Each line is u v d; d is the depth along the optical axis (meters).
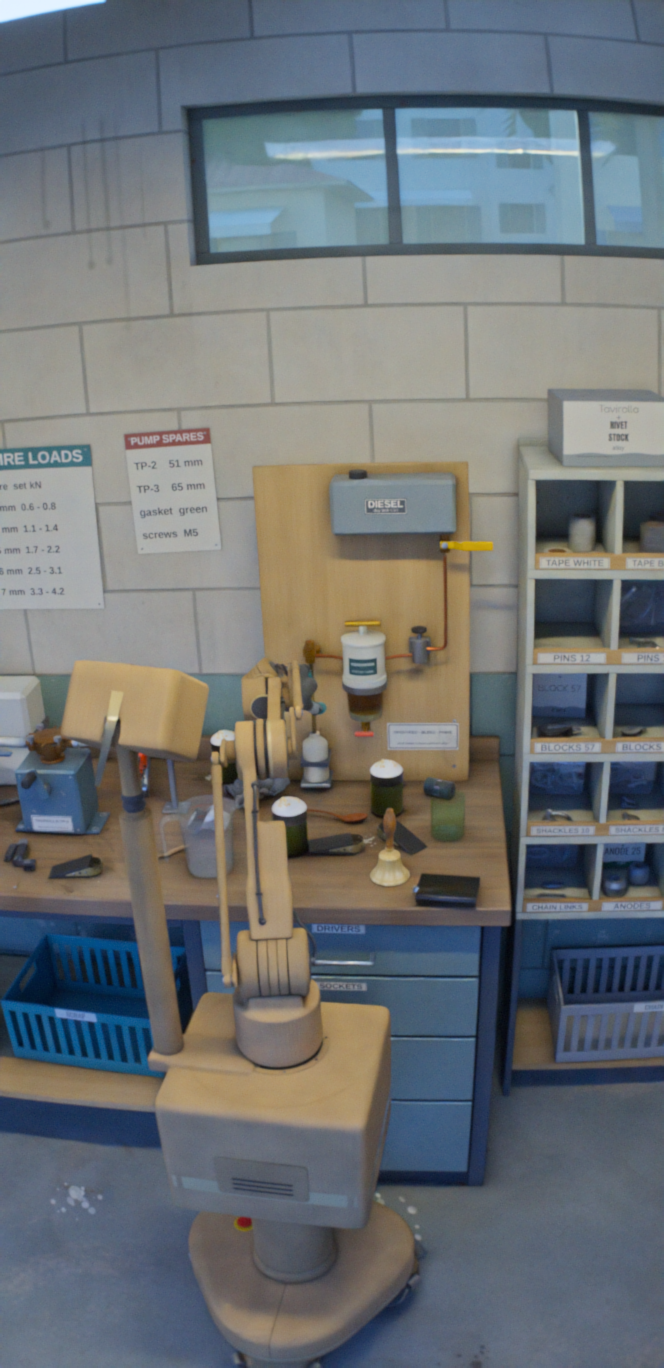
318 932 2.297
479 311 2.410
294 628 2.612
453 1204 2.527
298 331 2.479
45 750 2.501
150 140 2.337
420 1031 2.370
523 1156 2.662
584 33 2.105
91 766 2.602
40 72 2.286
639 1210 2.424
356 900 2.251
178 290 2.473
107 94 2.299
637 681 2.690
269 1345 1.890
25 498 2.711
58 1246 2.432
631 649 2.365
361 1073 1.831
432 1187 2.590
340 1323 1.932
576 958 2.985
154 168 2.363
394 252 2.455
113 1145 2.783
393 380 2.497
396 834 2.445
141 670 1.638
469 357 2.454
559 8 2.086
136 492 2.672
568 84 2.167
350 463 2.457
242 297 2.463
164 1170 2.693
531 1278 2.266
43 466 2.673
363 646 2.475
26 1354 2.082
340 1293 2.002
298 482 2.477
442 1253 2.376
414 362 2.475
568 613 2.646
